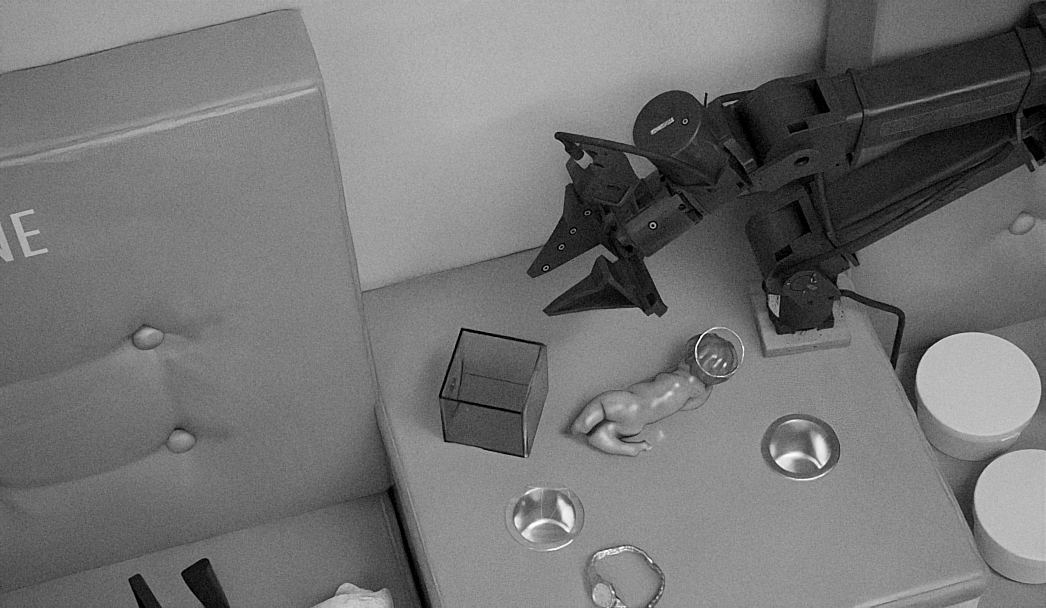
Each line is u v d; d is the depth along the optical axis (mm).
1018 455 1949
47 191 1589
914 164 1784
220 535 2006
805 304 1847
